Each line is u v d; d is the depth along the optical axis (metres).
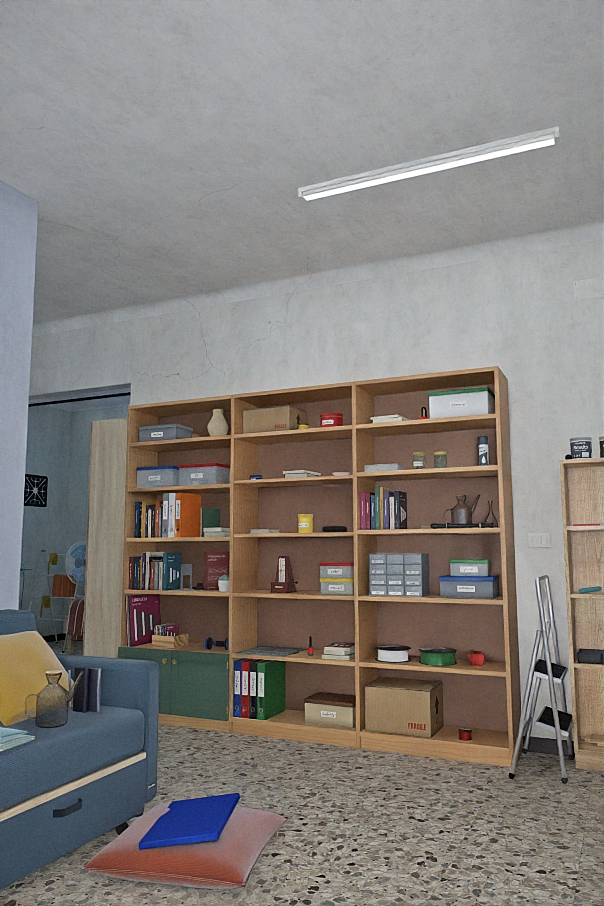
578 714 3.503
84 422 8.472
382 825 2.693
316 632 4.222
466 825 2.691
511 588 3.623
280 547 4.389
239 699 4.056
